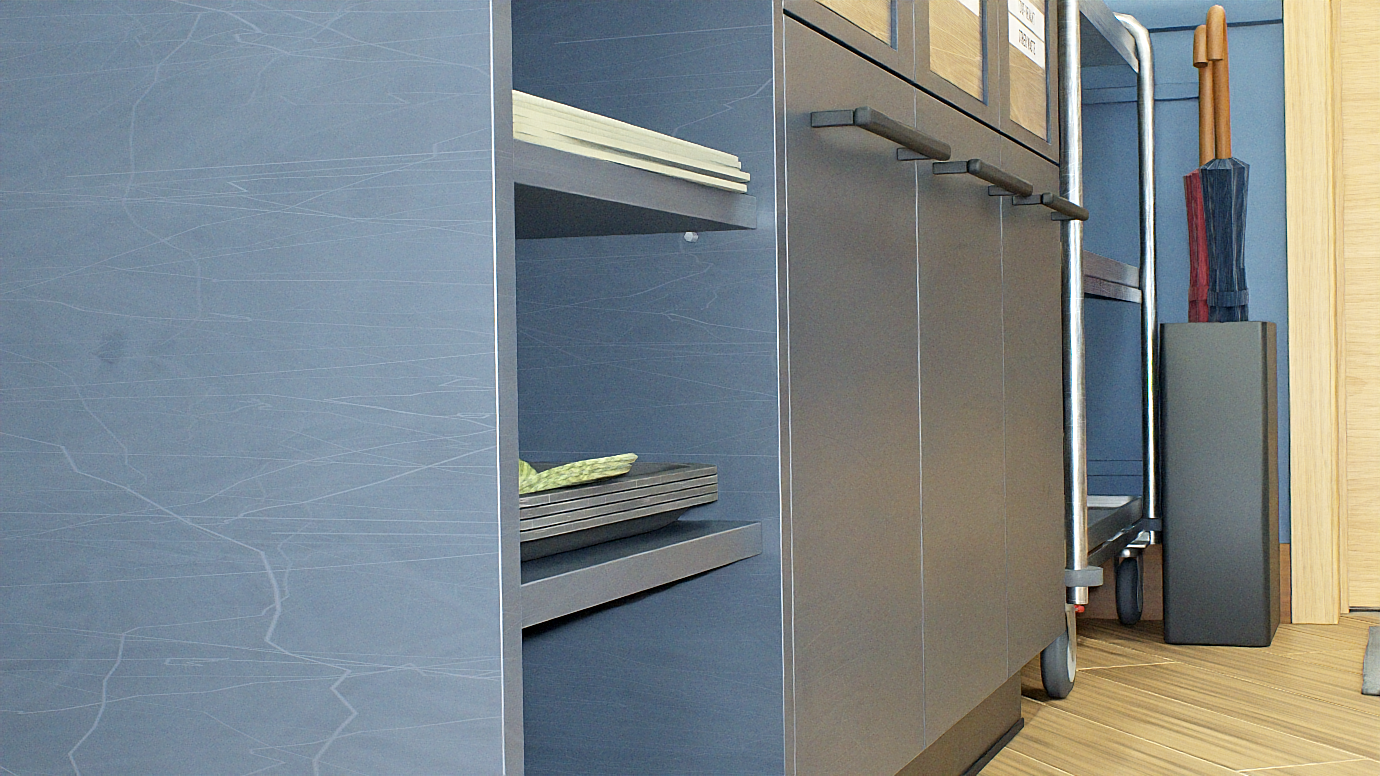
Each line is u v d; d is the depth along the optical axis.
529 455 1.165
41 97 0.837
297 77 0.791
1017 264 1.814
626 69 1.139
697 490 1.038
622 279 1.142
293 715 0.796
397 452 0.777
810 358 1.167
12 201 0.843
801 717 1.141
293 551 0.795
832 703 1.204
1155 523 2.832
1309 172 2.812
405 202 0.774
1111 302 2.929
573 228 1.080
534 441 1.164
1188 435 2.634
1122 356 2.925
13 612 0.846
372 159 0.779
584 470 0.893
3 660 0.849
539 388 1.162
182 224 0.812
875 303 1.315
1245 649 2.594
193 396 0.811
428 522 0.772
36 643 0.842
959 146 1.577
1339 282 2.932
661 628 1.136
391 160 0.776
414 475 0.774
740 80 1.114
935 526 1.478
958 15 1.599
